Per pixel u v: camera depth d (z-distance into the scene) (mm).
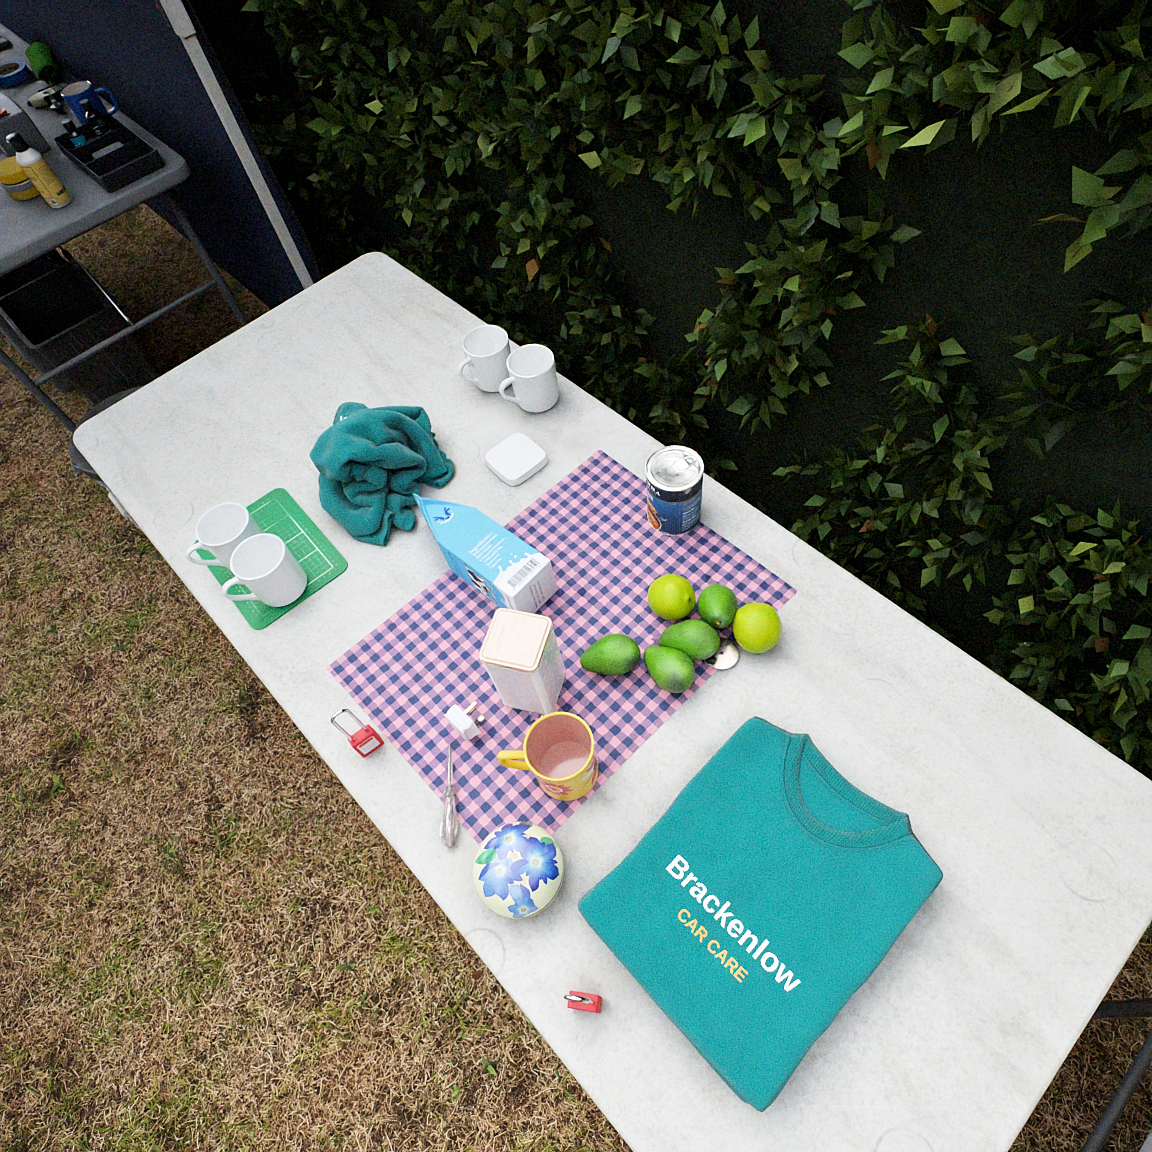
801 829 858
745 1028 762
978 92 682
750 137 921
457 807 964
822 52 914
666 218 1302
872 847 847
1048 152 805
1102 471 1003
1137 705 1162
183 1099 1461
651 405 1741
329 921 1615
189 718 1895
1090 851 877
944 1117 759
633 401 1790
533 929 882
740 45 988
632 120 1213
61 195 1789
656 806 945
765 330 1242
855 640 1041
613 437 1274
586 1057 811
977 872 875
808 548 1126
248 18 1902
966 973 823
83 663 2005
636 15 1024
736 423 1541
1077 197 706
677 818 872
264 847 1710
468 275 1919
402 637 1102
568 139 1322
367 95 1722
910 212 965
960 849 889
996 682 993
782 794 884
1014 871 872
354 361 1430
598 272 1487
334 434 1134
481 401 1345
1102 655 1216
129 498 1293
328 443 1139
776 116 967
